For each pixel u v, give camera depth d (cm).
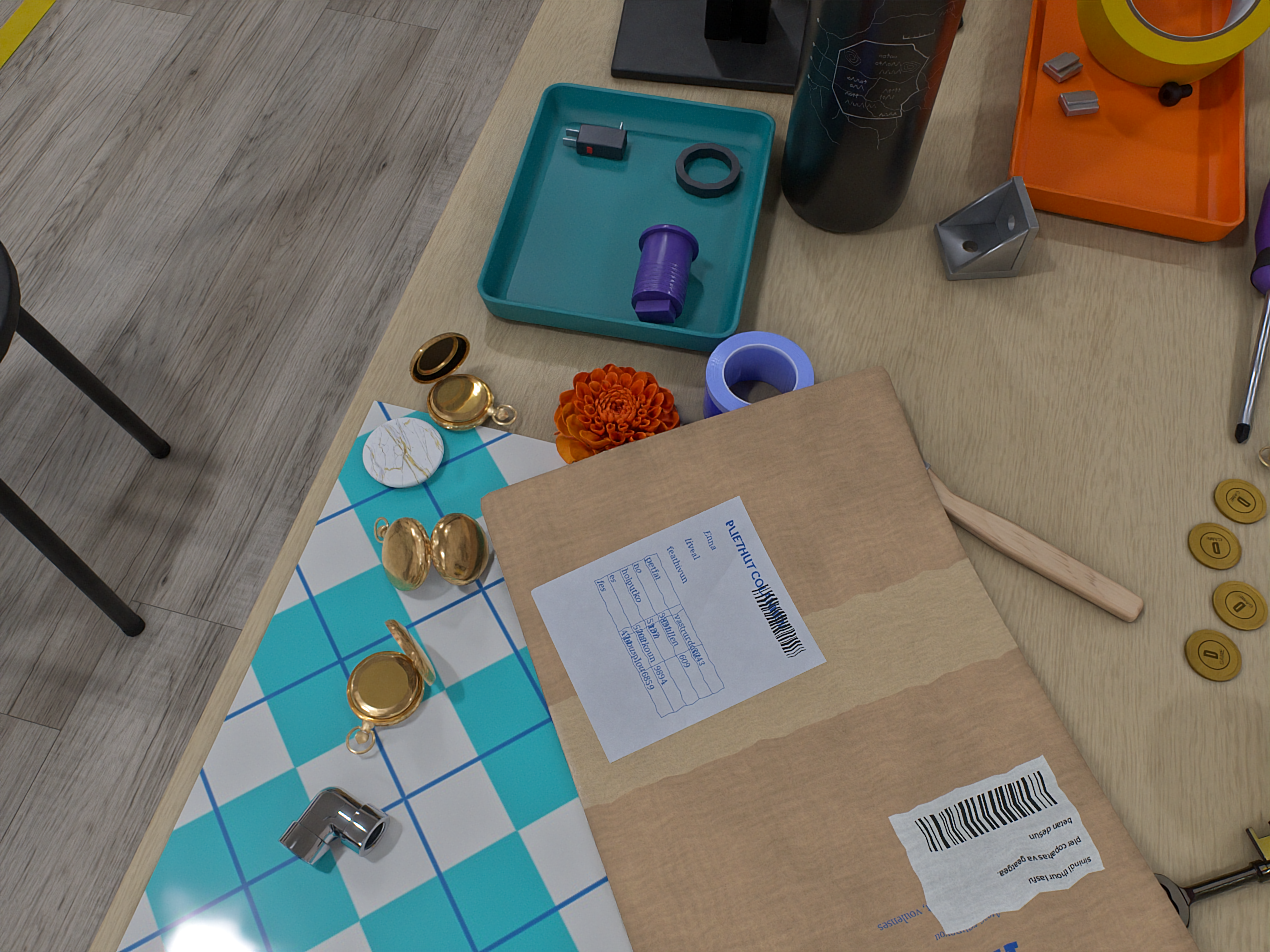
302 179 165.3
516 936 44.5
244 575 133.2
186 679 126.7
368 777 47.6
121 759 122.1
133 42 179.9
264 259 157.6
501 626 51.1
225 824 46.6
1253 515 54.3
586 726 48.4
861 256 62.4
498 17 183.7
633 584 51.1
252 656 50.4
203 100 173.4
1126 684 50.1
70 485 139.1
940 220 63.8
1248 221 64.0
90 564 133.7
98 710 124.8
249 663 50.2
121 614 125.5
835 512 52.7
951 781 47.4
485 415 56.1
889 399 54.3
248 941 44.3
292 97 173.9
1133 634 51.3
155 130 170.0
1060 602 52.0
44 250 158.0
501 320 60.0
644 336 58.2
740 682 49.4
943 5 50.3
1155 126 67.4
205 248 158.5
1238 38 63.8
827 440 53.3
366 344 150.3
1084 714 49.4
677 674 49.5
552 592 50.9
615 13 72.5
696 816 46.5
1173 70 65.5
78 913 114.2
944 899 45.0
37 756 122.1
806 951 43.9
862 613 51.1
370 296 154.4
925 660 50.1
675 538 51.7
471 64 178.0
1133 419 57.2
